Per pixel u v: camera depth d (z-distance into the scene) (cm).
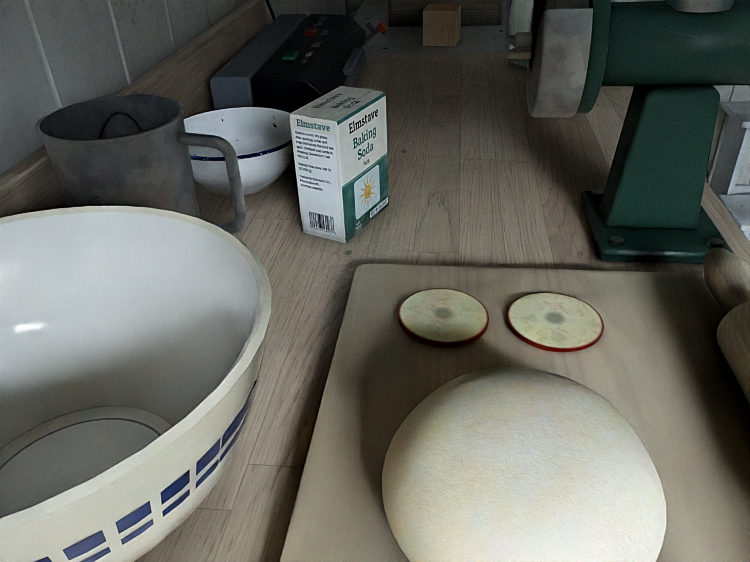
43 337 42.2
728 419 38.8
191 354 41.2
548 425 29.5
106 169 50.1
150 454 24.1
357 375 43.1
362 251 60.4
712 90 52.4
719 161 219.0
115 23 70.5
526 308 47.8
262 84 81.3
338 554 32.2
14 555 23.0
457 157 78.0
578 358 43.8
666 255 56.3
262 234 63.7
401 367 43.6
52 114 54.3
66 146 49.3
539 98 51.3
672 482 35.2
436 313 47.7
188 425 25.3
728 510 33.7
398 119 89.7
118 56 71.2
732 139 209.6
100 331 42.9
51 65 59.7
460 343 45.3
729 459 36.4
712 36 49.4
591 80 49.8
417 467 29.6
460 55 116.0
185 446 25.7
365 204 63.1
